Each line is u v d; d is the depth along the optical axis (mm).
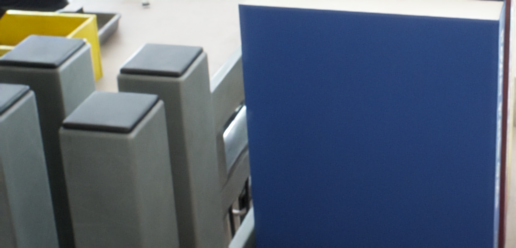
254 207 783
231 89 1133
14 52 690
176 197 690
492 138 719
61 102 680
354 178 755
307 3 726
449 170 735
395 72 715
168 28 1307
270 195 776
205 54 695
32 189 647
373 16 703
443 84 711
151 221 617
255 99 748
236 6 1379
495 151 722
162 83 658
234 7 1376
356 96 729
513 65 851
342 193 762
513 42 833
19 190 631
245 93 748
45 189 663
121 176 594
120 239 611
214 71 1178
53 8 2943
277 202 777
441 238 758
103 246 616
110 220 607
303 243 786
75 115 599
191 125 675
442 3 722
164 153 632
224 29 1301
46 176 664
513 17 815
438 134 726
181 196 688
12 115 619
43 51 691
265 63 735
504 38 741
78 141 591
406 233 763
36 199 652
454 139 725
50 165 700
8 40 1172
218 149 1147
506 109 762
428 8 713
